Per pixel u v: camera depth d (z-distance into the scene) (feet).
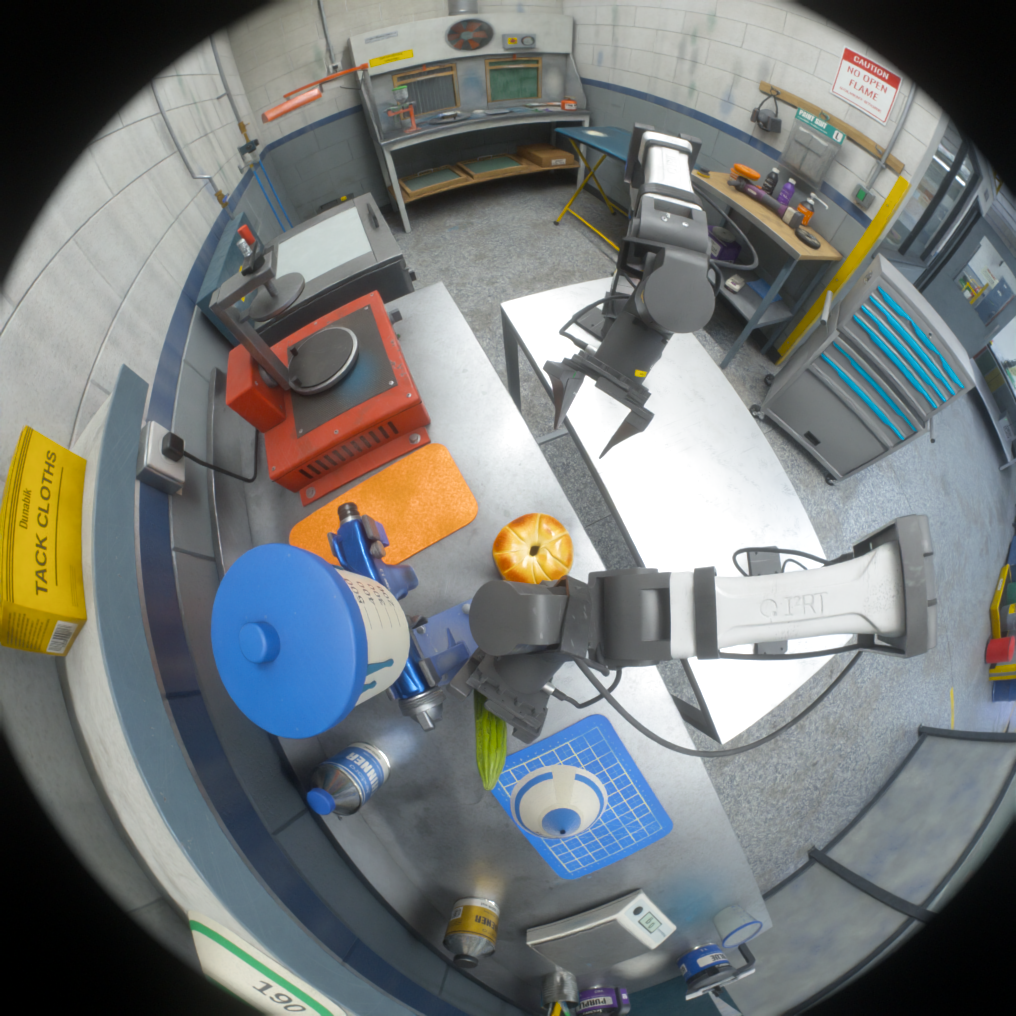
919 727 3.489
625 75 3.352
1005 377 3.705
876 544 0.674
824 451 4.698
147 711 0.327
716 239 4.461
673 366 2.199
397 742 1.546
